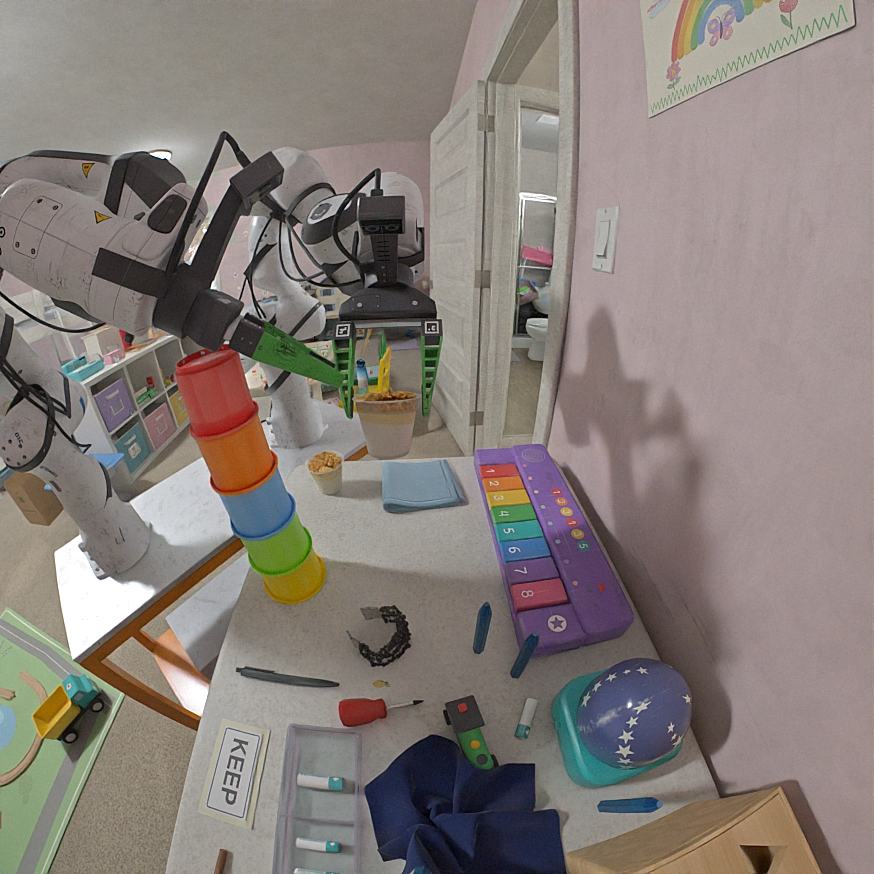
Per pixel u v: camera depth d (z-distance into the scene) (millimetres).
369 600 418
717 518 281
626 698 196
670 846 92
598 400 553
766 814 79
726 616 246
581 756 203
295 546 374
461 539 522
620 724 184
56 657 588
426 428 2308
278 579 373
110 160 153
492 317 1556
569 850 148
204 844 117
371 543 509
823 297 143
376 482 643
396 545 508
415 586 442
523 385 3008
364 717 261
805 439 177
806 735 113
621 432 484
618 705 196
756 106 134
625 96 295
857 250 105
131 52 595
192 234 202
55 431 294
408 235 326
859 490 126
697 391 313
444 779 221
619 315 459
